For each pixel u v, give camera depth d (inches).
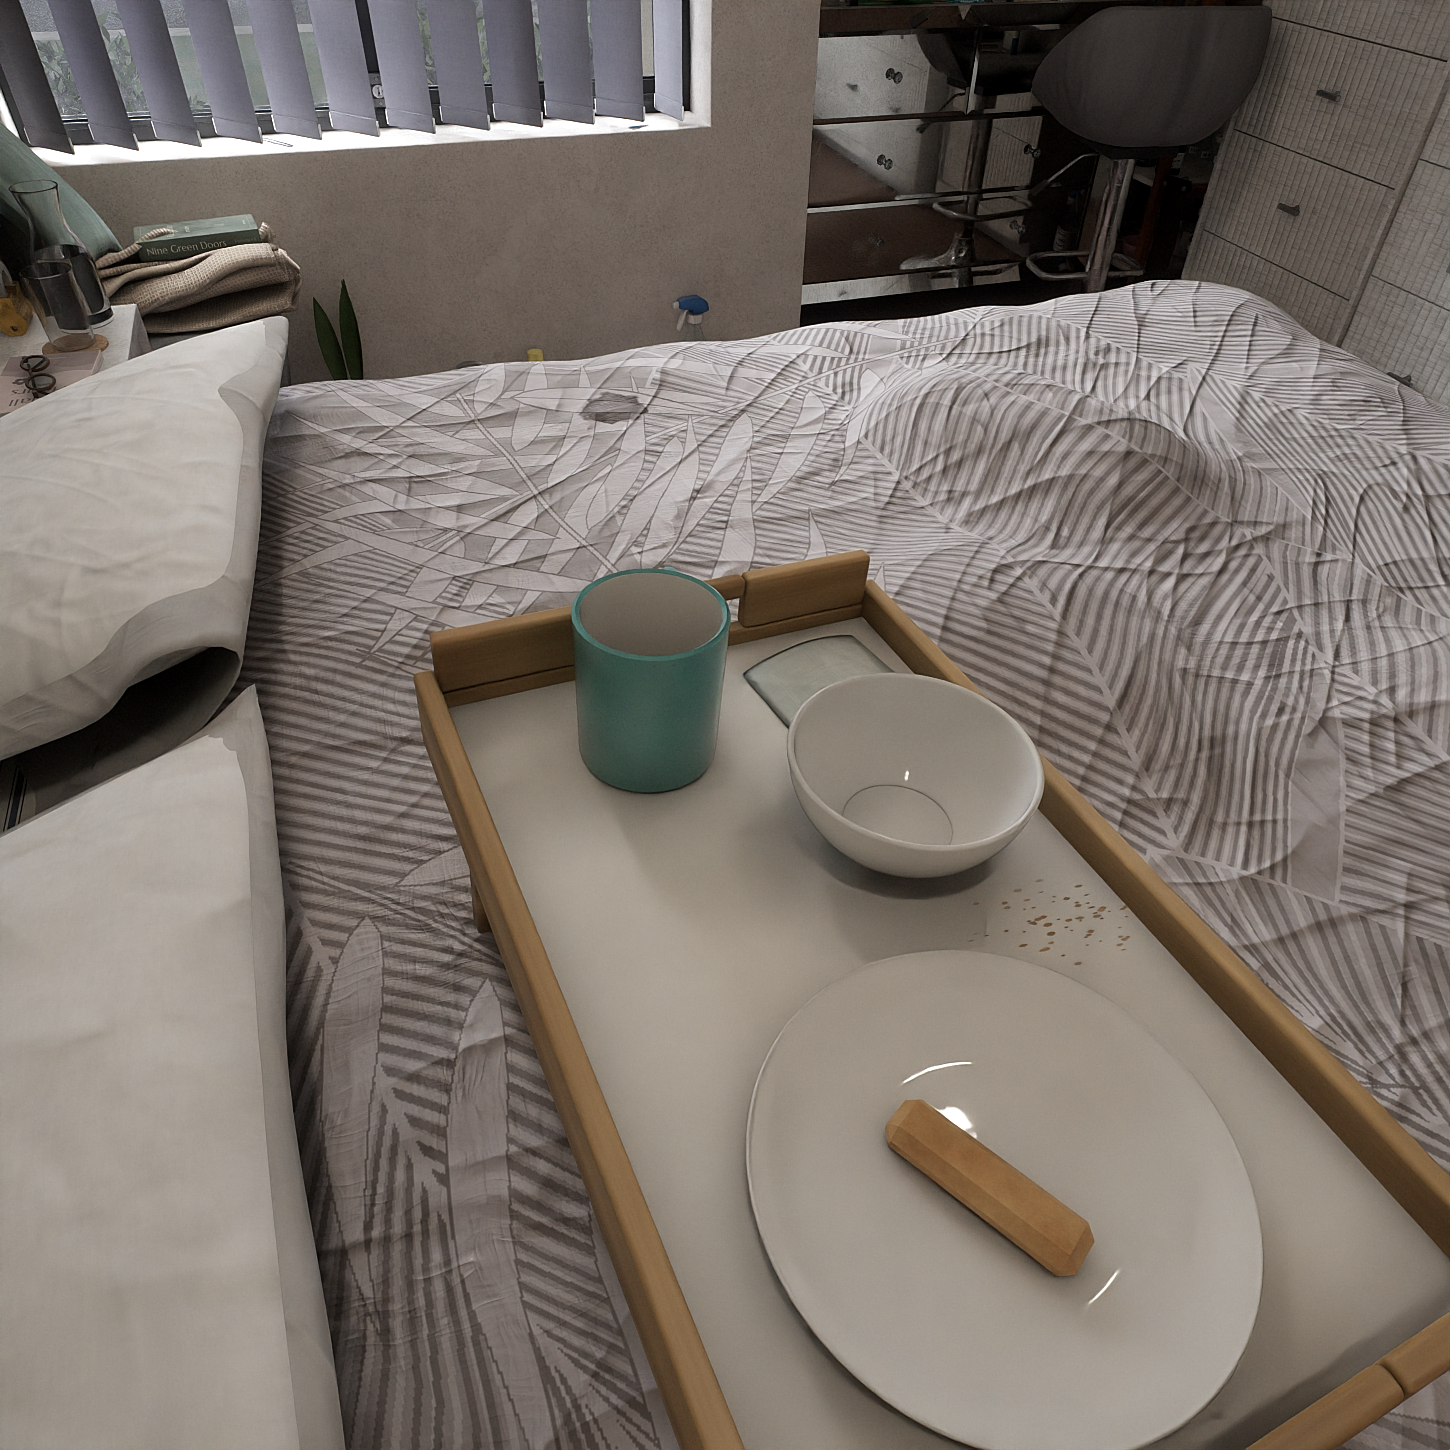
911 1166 16.61
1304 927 30.63
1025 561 40.74
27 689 32.67
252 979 23.64
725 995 19.01
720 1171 16.55
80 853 25.98
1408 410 56.27
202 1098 20.77
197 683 35.67
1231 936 30.30
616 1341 22.04
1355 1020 28.47
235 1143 20.32
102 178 81.86
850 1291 14.95
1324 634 40.74
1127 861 21.16
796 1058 17.46
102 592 33.62
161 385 43.35
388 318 95.69
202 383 43.70
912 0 102.39
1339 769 35.32
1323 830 33.36
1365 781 34.97
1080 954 20.36
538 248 96.28
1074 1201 16.39
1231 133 105.06
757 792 23.02
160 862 25.43
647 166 94.99
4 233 77.32
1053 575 40.07
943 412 49.55
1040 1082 17.91
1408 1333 15.53
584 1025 18.32
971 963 19.10
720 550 43.86
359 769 34.30
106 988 22.40
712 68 91.70
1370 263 90.01
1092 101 96.16
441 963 28.93
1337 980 29.38
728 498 47.36
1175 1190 16.51
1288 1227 16.60
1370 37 89.47
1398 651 39.20
